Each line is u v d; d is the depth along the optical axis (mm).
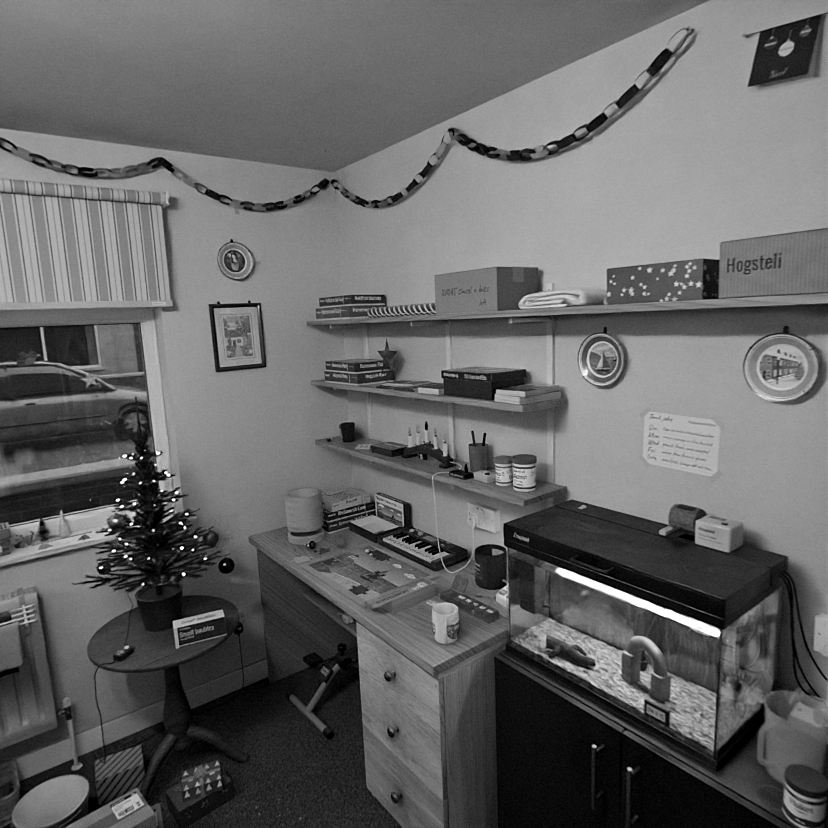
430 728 1680
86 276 2134
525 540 1561
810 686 1342
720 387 1458
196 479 2519
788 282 1131
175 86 1713
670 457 1588
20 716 2108
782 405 1350
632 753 1321
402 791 1860
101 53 1489
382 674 1864
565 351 1825
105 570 2169
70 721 2236
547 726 1528
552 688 1508
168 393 2447
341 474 2966
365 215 2604
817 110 1221
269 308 2643
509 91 1864
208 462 2543
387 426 2684
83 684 2324
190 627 2002
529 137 1827
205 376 2498
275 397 2704
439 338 2306
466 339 2181
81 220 2102
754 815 1110
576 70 1664
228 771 2219
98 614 2333
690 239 1469
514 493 1825
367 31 1439
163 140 2194
